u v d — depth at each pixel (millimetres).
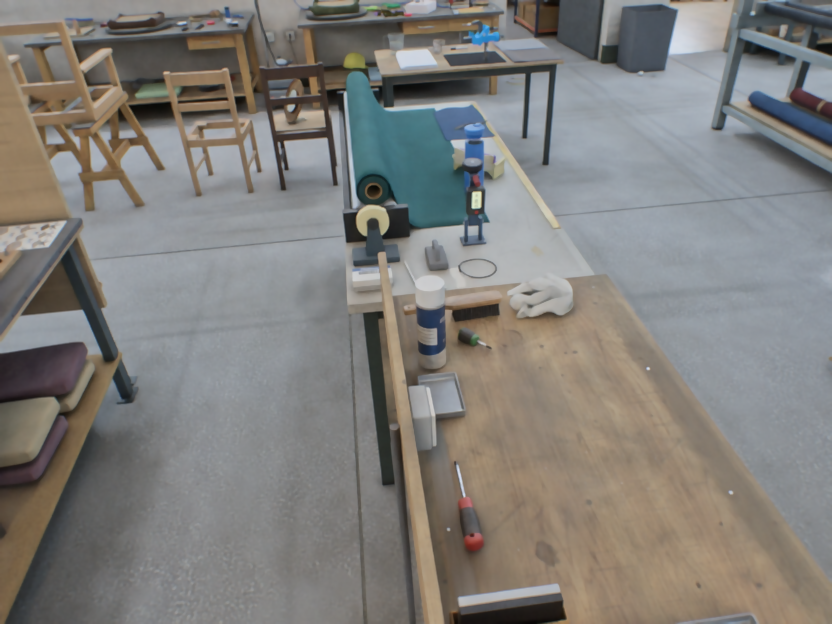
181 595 1979
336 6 5923
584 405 1331
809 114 4808
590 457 1211
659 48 6778
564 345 1504
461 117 3151
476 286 1833
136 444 2537
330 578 2005
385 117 3139
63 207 2337
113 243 4033
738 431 2451
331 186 4647
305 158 5157
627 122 5546
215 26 5944
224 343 3081
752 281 3332
